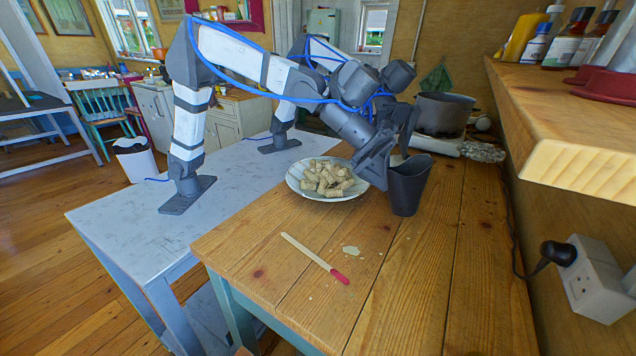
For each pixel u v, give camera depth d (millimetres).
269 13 1832
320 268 443
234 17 1915
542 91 195
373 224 555
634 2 198
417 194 468
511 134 136
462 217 587
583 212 374
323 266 444
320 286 410
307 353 438
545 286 402
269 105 2199
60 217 1829
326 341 335
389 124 430
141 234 542
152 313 879
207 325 935
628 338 241
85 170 2468
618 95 158
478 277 436
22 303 1242
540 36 496
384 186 461
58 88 2088
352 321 360
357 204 622
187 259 507
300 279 421
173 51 420
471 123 1193
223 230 523
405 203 471
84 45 3292
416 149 959
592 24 583
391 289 409
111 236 534
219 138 2255
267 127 2270
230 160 885
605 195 90
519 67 428
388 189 475
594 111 136
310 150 987
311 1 3246
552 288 382
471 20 1226
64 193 2104
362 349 328
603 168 87
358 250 484
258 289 402
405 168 510
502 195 680
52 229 1715
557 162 93
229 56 418
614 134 100
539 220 500
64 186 2200
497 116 1349
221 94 1973
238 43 406
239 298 513
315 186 639
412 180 448
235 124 2014
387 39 1465
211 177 754
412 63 1438
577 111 135
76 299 1269
